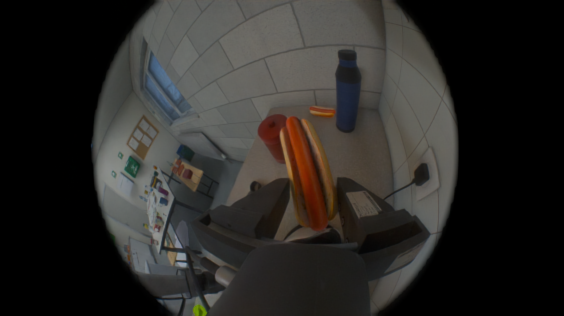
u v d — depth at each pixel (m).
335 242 0.113
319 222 0.086
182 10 0.184
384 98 0.315
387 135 0.317
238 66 0.512
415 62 0.073
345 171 0.341
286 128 0.152
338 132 0.431
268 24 0.302
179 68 0.570
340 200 0.090
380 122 0.369
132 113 1.263
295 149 0.129
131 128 1.305
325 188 0.109
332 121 0.471
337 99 0.345
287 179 0.124
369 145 0.347
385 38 0.158
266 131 0.353
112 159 0.738
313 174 0.111
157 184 1.050
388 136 0.308
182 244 1.256
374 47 0.217
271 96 0.629
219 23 0.305
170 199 0.879
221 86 0.663
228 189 1.614
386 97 0.295
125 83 0.616
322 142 0.435
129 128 1.243
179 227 1.489
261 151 0.523
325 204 0.104
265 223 0.062
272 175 0.437
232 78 0.590
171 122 1.920
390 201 0.220
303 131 0.137
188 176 1.344
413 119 0.144
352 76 0.241
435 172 0.059
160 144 2.220
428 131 0.087
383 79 0.292
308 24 0.265
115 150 0.842
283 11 0.242
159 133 2.161
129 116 1.188
